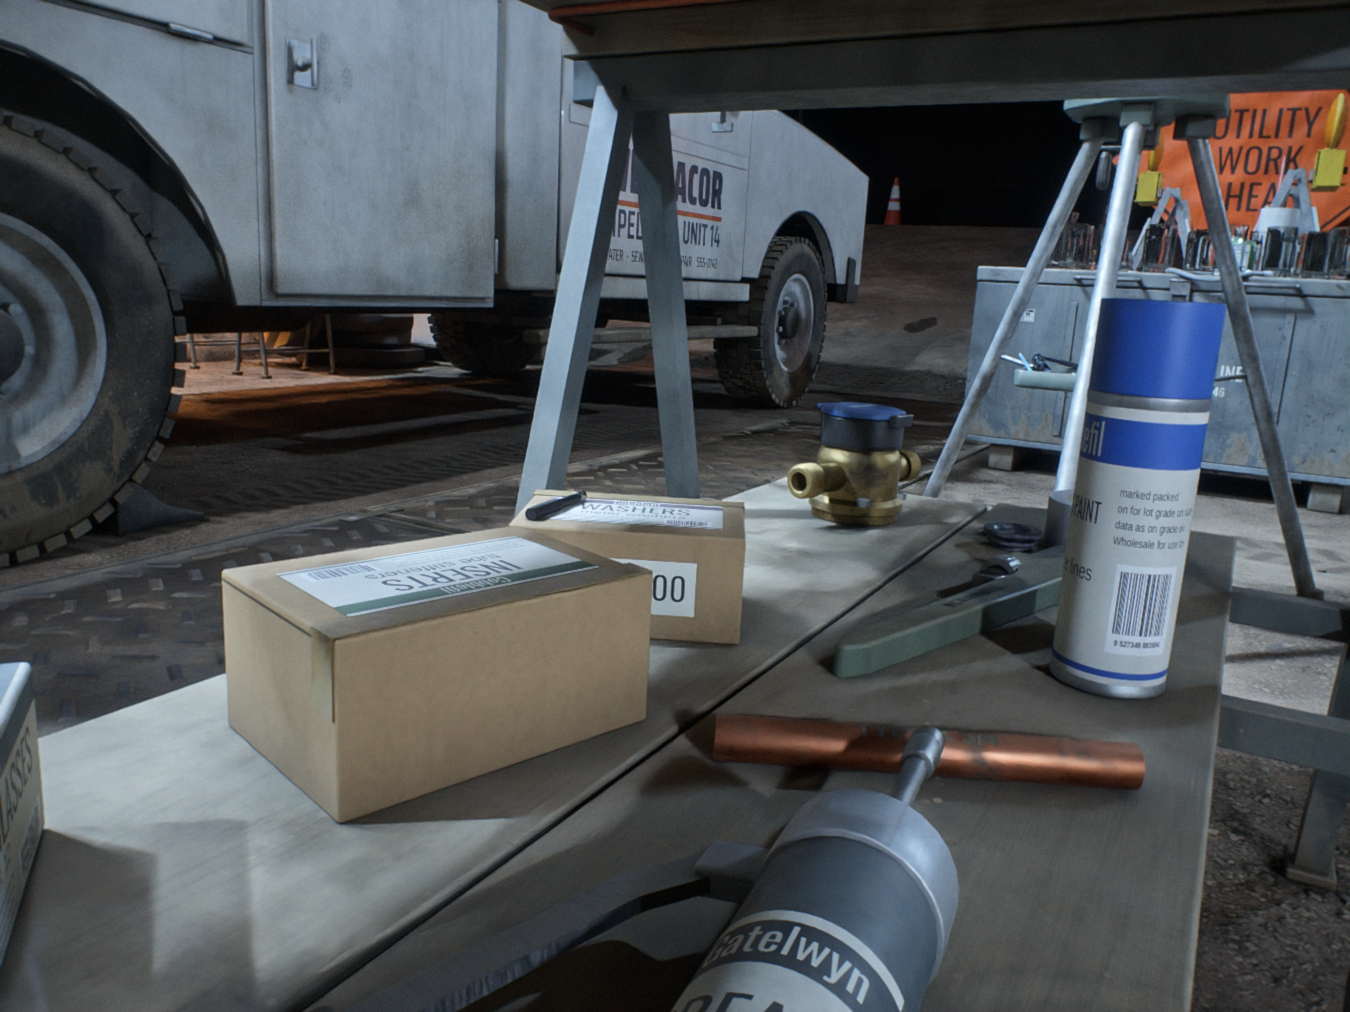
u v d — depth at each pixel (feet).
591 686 1.641
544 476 3.234
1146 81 2.594
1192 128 5.876
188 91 6.522
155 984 1.054
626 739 1.671
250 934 1.140
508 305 13.236
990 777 1.573
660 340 3.835
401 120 8.024
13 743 1.154
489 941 1.041
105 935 1.125
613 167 3.292
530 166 9.644
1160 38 2.533
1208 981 2.915
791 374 16.024
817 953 0.853
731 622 2.121
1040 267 6.609
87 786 1.435
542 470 3.240
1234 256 6.065
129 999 1.031
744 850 1.171
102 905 1.176
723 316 15.041
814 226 16.180
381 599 1.481
